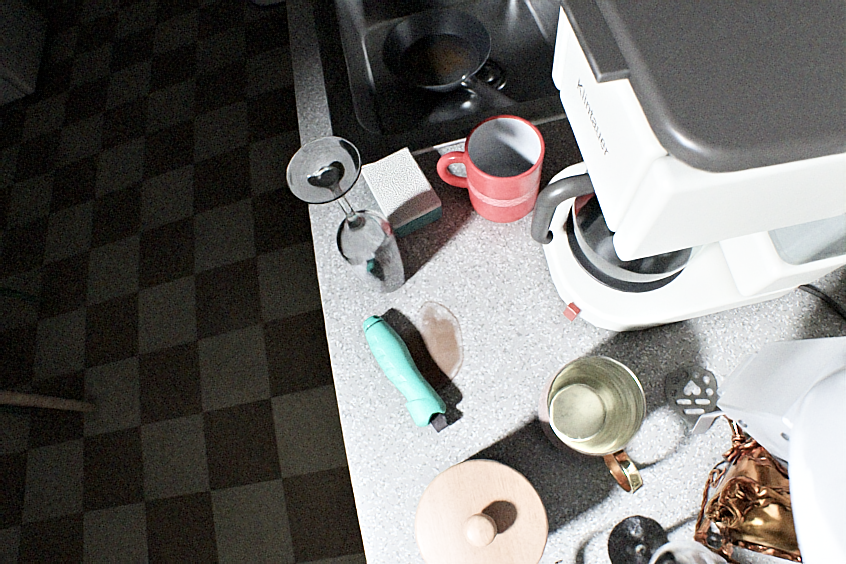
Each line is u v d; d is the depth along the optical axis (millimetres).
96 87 2100
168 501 1378
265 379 1472
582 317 480
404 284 533
